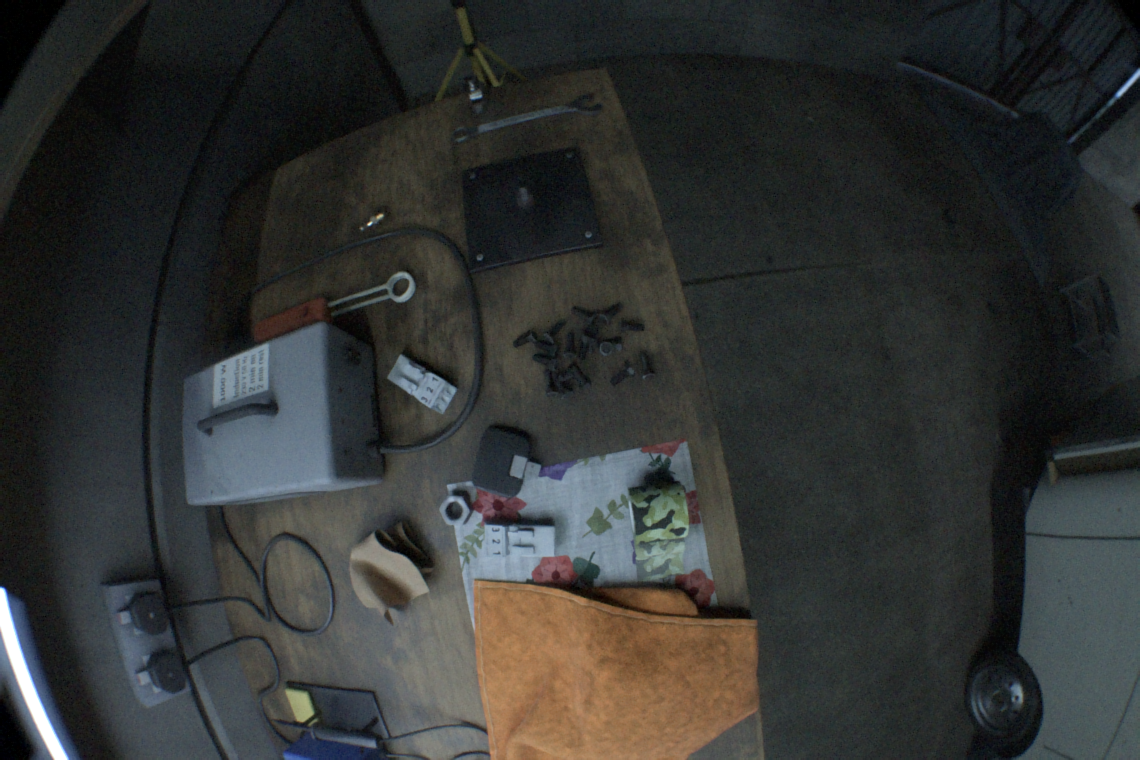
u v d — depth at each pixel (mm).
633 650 349
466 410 428
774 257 1430
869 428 1317
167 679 204
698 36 1529
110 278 256
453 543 413
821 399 1338
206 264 471
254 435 324
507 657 387
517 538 396
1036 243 1440
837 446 1309
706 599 399
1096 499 559
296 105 702
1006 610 1141
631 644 352
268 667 380
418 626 397
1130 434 434
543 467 425
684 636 358
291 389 331
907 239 1453
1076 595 549
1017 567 1176
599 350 445
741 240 1442
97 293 234
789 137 1542
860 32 1344
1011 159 1455
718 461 424
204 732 244
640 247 465
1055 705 456
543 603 389
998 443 1287
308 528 415
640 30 1482
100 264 233
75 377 201
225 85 421
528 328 451
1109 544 441
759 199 1476
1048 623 657
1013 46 1038
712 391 1348
